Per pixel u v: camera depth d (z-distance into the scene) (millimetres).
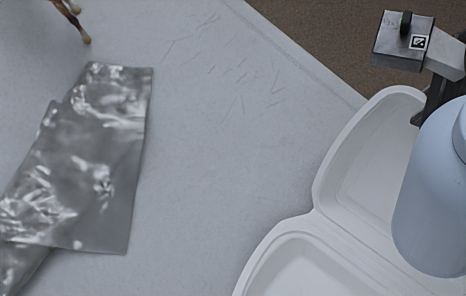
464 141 303
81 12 851
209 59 821
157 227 750
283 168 768
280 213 750
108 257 741
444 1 1677
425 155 337
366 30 1659
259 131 785
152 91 809
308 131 783
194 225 749
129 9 850
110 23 844
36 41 839
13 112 806
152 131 791
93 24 844
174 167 774
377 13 1674
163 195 763
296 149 775
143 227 751
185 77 814
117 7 851
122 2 854
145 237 747
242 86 806
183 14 844
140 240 746
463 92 555
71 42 836
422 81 1605
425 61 544
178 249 740
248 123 789
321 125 785
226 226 747
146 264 736
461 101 339
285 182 762
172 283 728
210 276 729
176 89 809
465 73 533
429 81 1604
